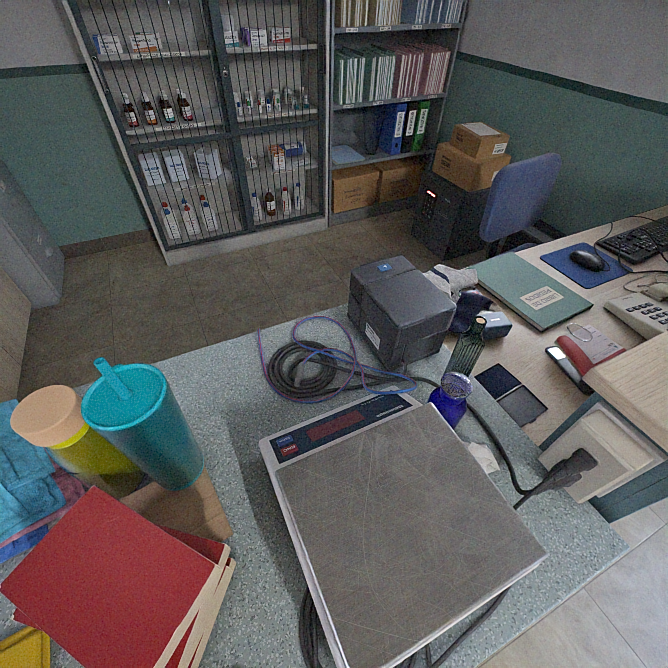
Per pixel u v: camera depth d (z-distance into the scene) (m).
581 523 0.476
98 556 0.349
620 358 0.449
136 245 2.513
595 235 1.277
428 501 0.387
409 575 0.340
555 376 0.833
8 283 1.795
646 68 1.463
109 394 0.368
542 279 1.061
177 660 0.317
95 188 2.183
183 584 0.335
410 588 0.333
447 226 2.277
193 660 0.355
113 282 2.224
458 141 2.111
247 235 2.444
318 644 0.387
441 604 0.325
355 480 0.402
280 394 0.604
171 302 2.103
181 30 1.847
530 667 1.032
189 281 2.243
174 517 0.469
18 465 0.472
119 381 0.348
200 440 0.549
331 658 0.379
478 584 0.336
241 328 1.964
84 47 1.503
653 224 1.300
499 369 0.832
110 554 0.350
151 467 0.417
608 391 0.427
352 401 0.602
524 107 1.975
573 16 1.637
